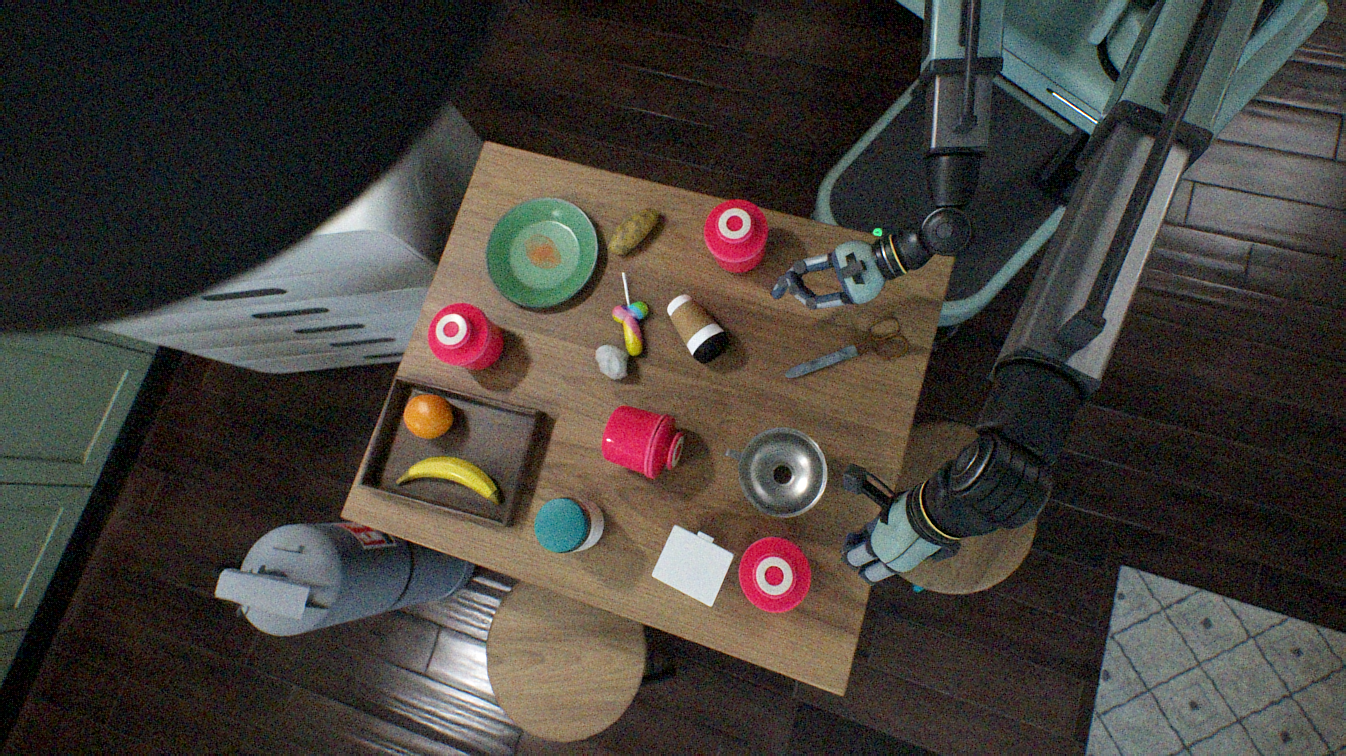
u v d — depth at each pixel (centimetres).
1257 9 77.3
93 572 207.5
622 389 120.6
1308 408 176.7
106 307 21.2
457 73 21.8
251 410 211.8
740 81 213.9
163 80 17.0
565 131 217.9
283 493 205.3
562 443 119.9
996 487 57.7
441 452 121.8
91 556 208.5
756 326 119.9
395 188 124.8
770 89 212.2
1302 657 165.9
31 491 185.7
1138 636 170.7
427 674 189.9
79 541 209.9
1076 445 181.4
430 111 21.6
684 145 212.0
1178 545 174.0
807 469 111.2
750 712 178.1
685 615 111.8
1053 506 179.1
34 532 190.2
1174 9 77.3
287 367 205.3
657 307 122.8
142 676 199.5
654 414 111.8
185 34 16.7
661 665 182.9
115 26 15.9
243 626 198.8
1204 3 77.2
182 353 218.4
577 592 114.6
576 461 119.0
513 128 220.3
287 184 20.0
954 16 92.0
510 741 183.9
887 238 100.6
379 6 19.0
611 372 118.2
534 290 125.6
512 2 229.6
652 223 123.4
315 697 192.4
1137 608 171.9
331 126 19.7
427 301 128.4
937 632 176.5
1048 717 170.0
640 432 108.9
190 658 198.8
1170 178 69.2
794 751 175.2
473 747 184.7
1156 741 166.0
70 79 16.2
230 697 195.2
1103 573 174.7
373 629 194.1
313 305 154.9
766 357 118.6
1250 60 96.1
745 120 211.2
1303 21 96.4
